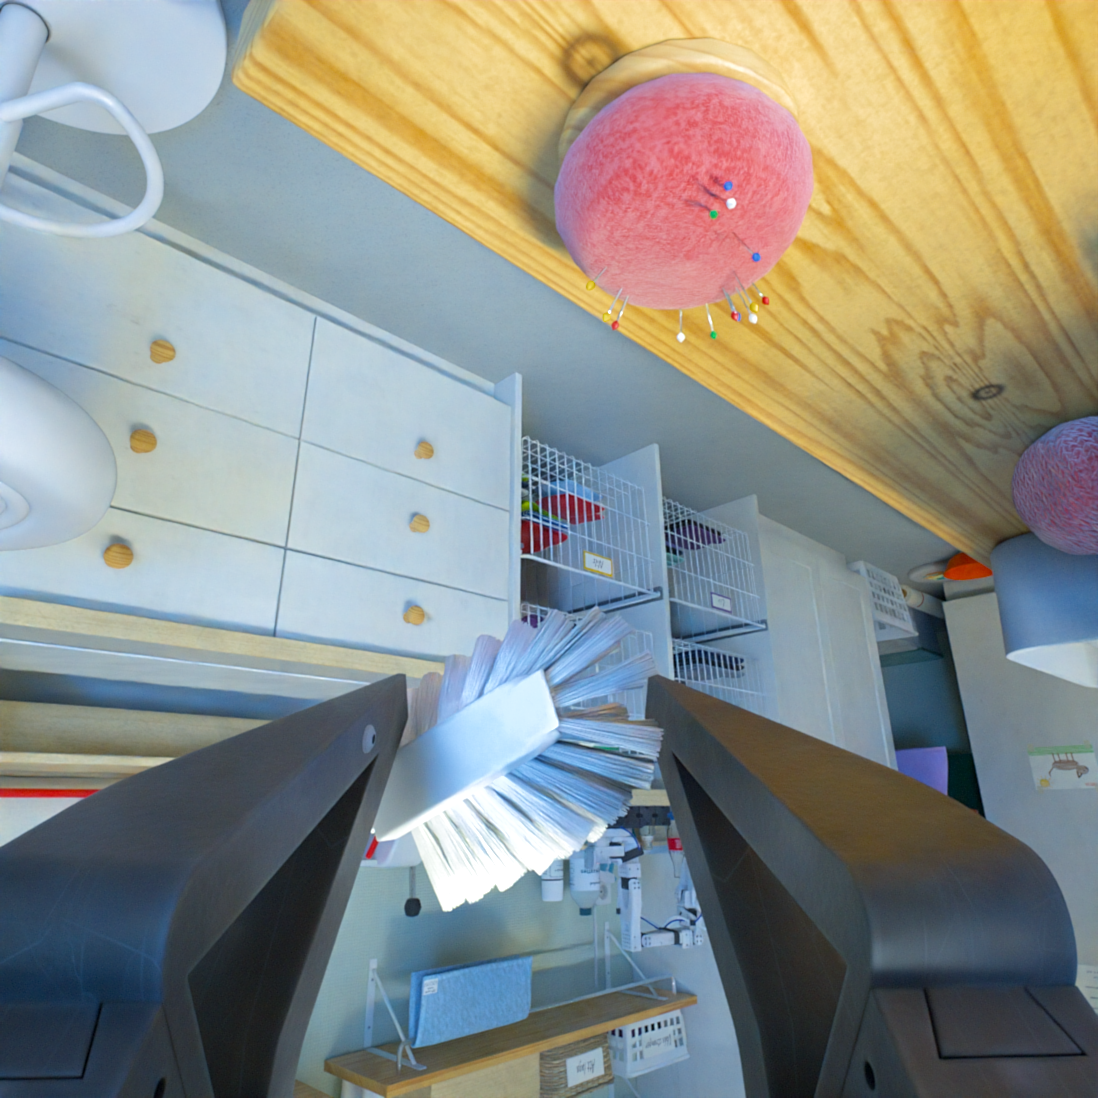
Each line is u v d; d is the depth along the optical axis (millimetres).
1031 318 288
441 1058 1535
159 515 1038
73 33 875
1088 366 320
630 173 179
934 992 66
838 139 210
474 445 1510
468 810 129
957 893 68
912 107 201
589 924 2141
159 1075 63
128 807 78
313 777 95
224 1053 88
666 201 183
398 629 1265
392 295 1400
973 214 238
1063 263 260
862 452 395
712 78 175
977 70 191
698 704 121
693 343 301
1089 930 2532
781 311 282
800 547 2599
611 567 1704
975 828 76
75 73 953
